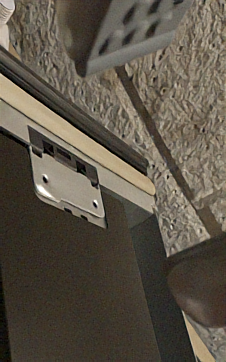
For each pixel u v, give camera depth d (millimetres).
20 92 129
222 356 344
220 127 242
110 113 267
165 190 279
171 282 56
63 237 125
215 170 257
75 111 156
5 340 93
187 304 55
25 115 129
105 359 119
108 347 122
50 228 121
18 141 129
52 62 266
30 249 110
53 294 111
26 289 103
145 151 270
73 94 271
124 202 187
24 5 255
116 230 154
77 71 59
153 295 182
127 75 249
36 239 114
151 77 244
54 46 260
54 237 121
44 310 106
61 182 134
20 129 125
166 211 288
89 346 115
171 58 233
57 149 141
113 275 140
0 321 96
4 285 98
